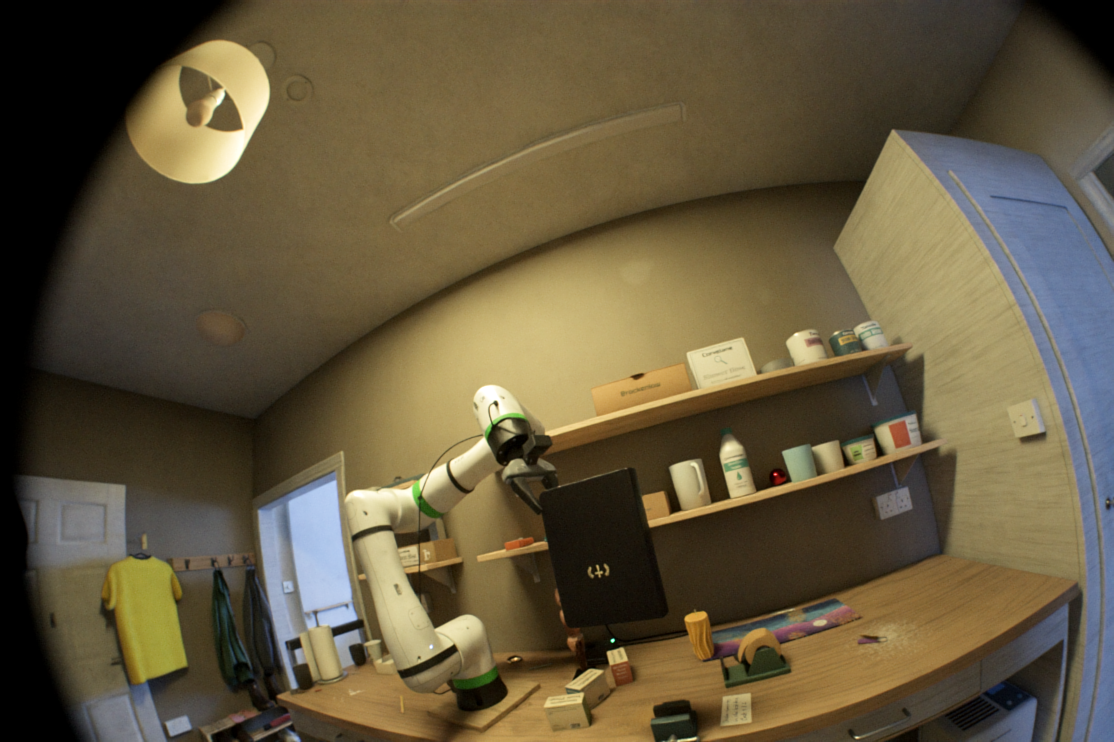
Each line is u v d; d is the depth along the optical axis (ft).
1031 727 1.300
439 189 2.925
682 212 4.157
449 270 4.390
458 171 2.833
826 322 3.658
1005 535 2.069
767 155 3.384
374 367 4.820
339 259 3.259
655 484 3.803
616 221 4.312
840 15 1.304
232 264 2.273
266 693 4.127
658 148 3.189
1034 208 1.432
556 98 2.292
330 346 4.839
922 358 2.844
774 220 3.916
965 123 2.111
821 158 3.387
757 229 3.941
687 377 3.151
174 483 3.392
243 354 3.760
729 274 3.932
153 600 2.310
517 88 2.068
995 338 1.808
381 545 2.090
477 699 2.357
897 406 3.403
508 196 3.444
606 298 4.171
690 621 2.727
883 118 2.528
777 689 1.932
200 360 3.192
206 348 3.088
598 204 3.974
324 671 2.910
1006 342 1.705
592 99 2.389
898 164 1.972
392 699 2.572
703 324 3.915
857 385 3.520
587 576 1.815
